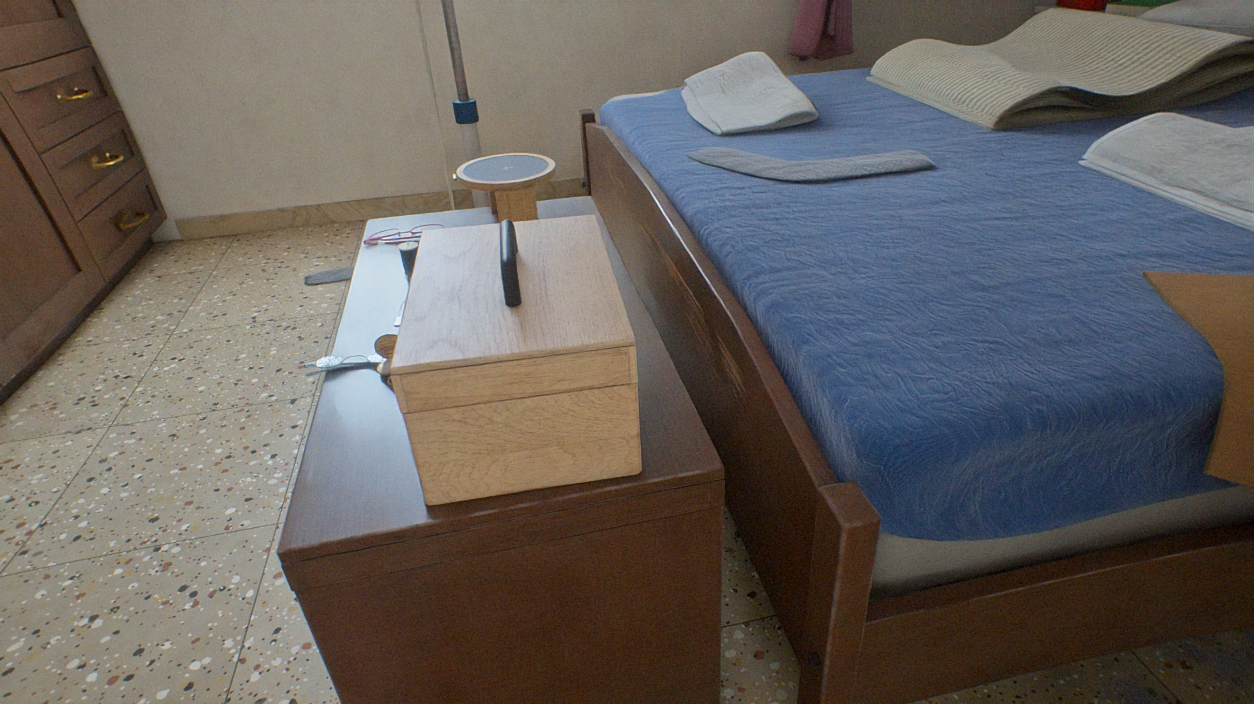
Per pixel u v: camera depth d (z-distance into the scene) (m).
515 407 0.624
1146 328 0.717
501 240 0.701
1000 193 1.051
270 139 2.348
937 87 1.474
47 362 1.783
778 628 1.054
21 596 1.174
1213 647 1.009
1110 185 1.059
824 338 0.725
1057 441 0.630
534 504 0.663
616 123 1.536
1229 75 1.380
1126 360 0.668
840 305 0.781
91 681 1.036
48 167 1.808
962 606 0.664
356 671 0.717
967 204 1.021
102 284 1.940
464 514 0.653
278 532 1.261
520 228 0.831
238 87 2.257
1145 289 0.789
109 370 1.740
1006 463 0.633
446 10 1.343
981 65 1.457
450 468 0.645
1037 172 1.120
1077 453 0.649
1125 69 1.425
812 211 1.024
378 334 0.939
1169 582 0.719
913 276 0.839
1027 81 1.345
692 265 0.936
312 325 1.891
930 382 0.651
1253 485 0.641
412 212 2.549
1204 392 0.640
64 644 1.091
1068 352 0.685
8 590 1.186
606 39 2.420
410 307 0.674
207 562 1.209
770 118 1.387
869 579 0.608
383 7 2.235
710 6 2.442
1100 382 0.642
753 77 1.571
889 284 0.824
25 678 1.052
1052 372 0.657
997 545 0.692
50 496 1.368
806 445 0.667
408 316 0.659
